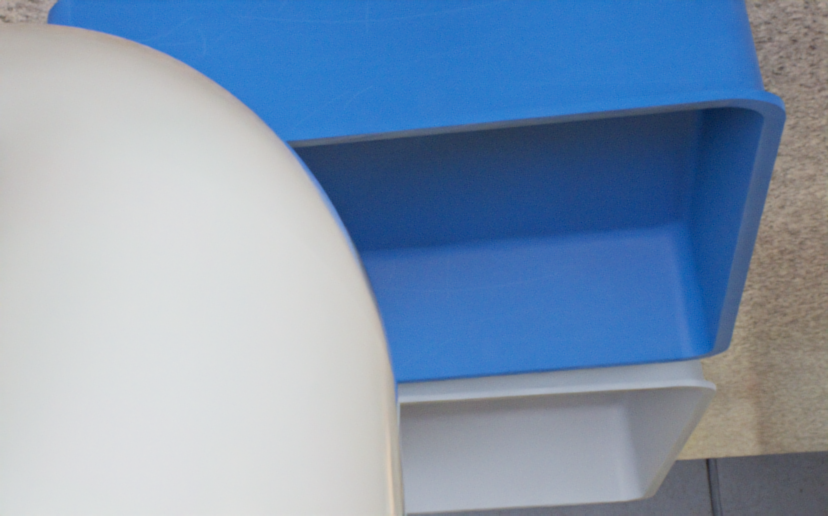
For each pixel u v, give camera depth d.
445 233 1.063
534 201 1.018
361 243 1.072
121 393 0.150
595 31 0.708
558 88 0.701
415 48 0.715
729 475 3.700
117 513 0.140
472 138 0.922
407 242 1.075
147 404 0.150
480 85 0.706
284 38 0.723
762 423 1.626
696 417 1.211
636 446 1.481
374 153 0.934
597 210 1.039
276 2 0.730
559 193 1.008
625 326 1.064
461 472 1.504
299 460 0.158
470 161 0.953
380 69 0.713
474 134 0.917
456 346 1.072
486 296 1.077
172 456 0.147
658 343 1.060
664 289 1.067
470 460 1.506
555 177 0.983
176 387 0.153
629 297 1.068
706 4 0.708
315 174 0.958
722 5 0.709
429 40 0.715
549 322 1.070
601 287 1.071
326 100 0.711
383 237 1.064
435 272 1.084
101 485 0.141
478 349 1.071
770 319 1.295
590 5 0.713
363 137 0.701
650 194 1.018
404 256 1.087
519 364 1.066
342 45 0.719
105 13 0.737
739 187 0.813
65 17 0.740
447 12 0.719
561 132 0.921
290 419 0.161
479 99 0.704
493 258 1.082
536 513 3.707
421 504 1.499
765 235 1.111
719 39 0.702
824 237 1.121
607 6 0.712
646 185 1.004
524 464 1.504
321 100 0.711
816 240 1.126
